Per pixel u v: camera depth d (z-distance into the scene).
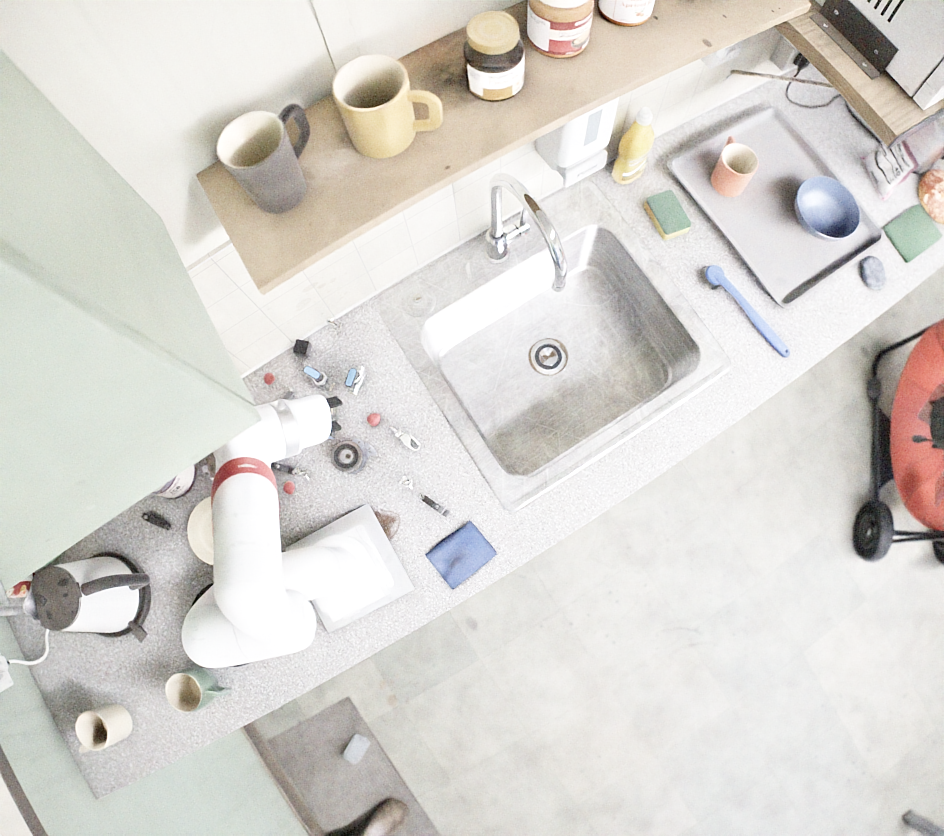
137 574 1.130
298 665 1.191
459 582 1.195
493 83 0.704
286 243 0.722
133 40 0.537
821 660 1.942
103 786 1.154
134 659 1.210
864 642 1.940
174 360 0.524
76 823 1.051
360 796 1.954
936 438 1.668
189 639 0.738
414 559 1.220
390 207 0.722
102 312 0.417
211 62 0.620
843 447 2.086
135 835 1.183
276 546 0.733
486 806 1.925
